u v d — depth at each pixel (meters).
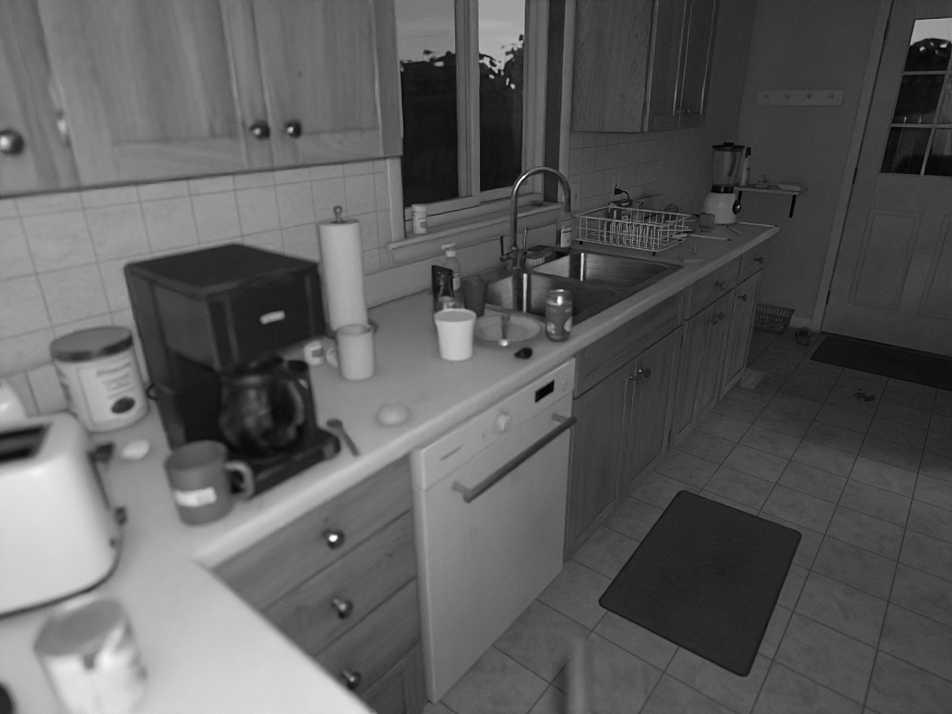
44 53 0.824
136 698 0.612
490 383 1.309
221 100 1.016
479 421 1.326
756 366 3.600
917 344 3.772
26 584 0.706
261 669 0.651
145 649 0.676
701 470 2.594
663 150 3.204
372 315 1.733
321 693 0.624
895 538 2.180
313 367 1.396
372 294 1.785
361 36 1.202
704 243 2.567
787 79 3.779
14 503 0.672
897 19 3.357
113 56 0.879
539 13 2.270
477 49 2.022
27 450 0.722
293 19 1.082
